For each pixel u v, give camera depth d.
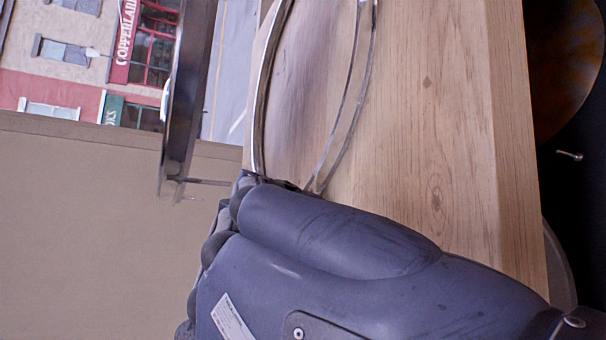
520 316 0.069
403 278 0.079
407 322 0.072
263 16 1.080
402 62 0.257
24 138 0.644
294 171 0.442
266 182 0.145
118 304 0.667
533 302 0.072
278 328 0.087
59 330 0.620
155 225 0.719
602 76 0.413
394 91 0.262
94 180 0.683
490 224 0.172
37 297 0.614
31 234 0.625
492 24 0.194
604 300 0.383
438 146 0.212
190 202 0.759
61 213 0.650
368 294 0.079
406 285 0.077
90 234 0.665
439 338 0.069
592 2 0.433
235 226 0.122
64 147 0.670
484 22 0.192
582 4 0.442
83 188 0.673
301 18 0.496
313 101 0.412
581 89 0.430
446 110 0.210
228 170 0.809
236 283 0.096
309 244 0.090
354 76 0.297
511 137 0.185
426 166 0.219
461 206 0.190
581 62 0.433
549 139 0.461
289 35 0.541
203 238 0.759
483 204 0.177
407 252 0.082
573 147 0.433
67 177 0.664
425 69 0.232
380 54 0.287
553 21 0.468
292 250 0.093
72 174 0.668
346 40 0.350
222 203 0.153
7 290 0.597
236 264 0.098
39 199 0.639
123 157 0.713
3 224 0.610
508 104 0.189
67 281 0.637
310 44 0.447
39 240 0.629
